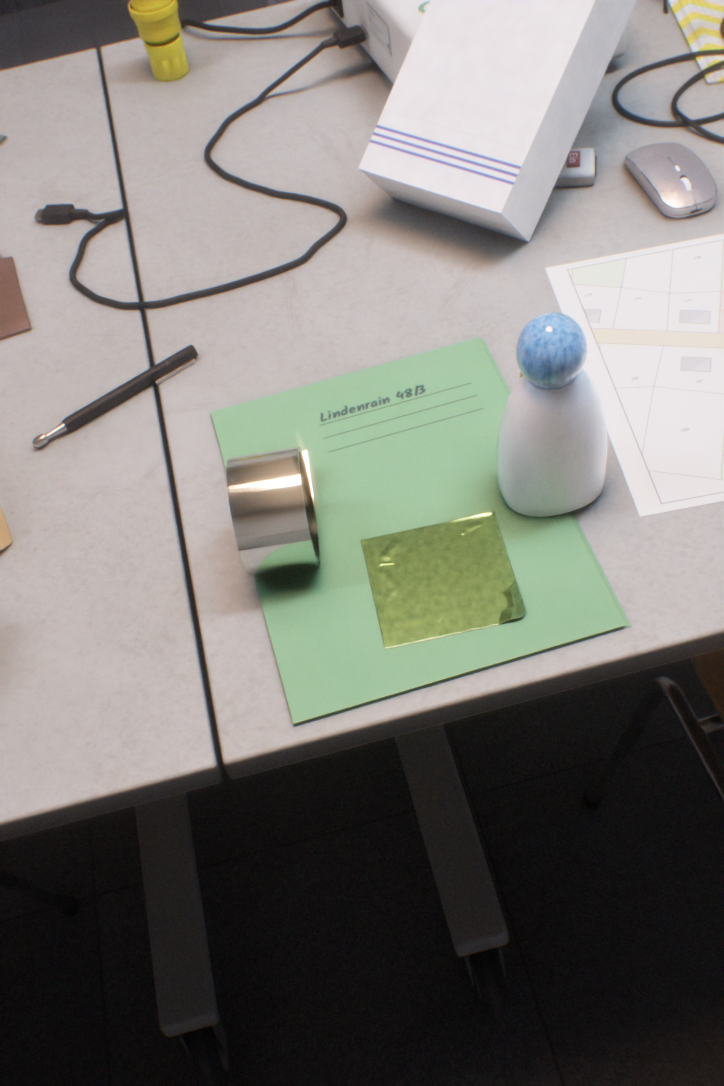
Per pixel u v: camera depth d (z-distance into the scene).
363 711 0.790
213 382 1.013
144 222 1.174
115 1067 1.397
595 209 1.094
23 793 0.784
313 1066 1.368
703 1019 1.345
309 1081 1.359
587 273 1.038
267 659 0.826
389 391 0.973
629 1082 1.314
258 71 1.328
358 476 0.919
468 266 1.066
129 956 1.479
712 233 1.051
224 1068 1.327
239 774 0.793
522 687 0.790
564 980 1.392
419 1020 1.385
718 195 1.083
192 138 1.259
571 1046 1.346
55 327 1.088
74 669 0.842
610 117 1.183
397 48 1.178
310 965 1.442
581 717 1.607
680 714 1.105
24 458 0.985
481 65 1.035
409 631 0.821
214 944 1.475
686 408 0.923
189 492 0.936
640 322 0.991
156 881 1.368
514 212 1.032
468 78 1.040
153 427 0.988
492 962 1.320
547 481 0.836
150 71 1.359
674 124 1.155
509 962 1.414
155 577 0.886
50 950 1.497
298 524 0.810
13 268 1.147
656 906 1.433
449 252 1.082
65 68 1.389
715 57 1.220
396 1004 1.400
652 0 1.313
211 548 0.897
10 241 1.183
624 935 1.416
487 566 0.847
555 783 1.551
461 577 0.844
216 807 1.593
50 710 0.823
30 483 0.965
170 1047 1.403
